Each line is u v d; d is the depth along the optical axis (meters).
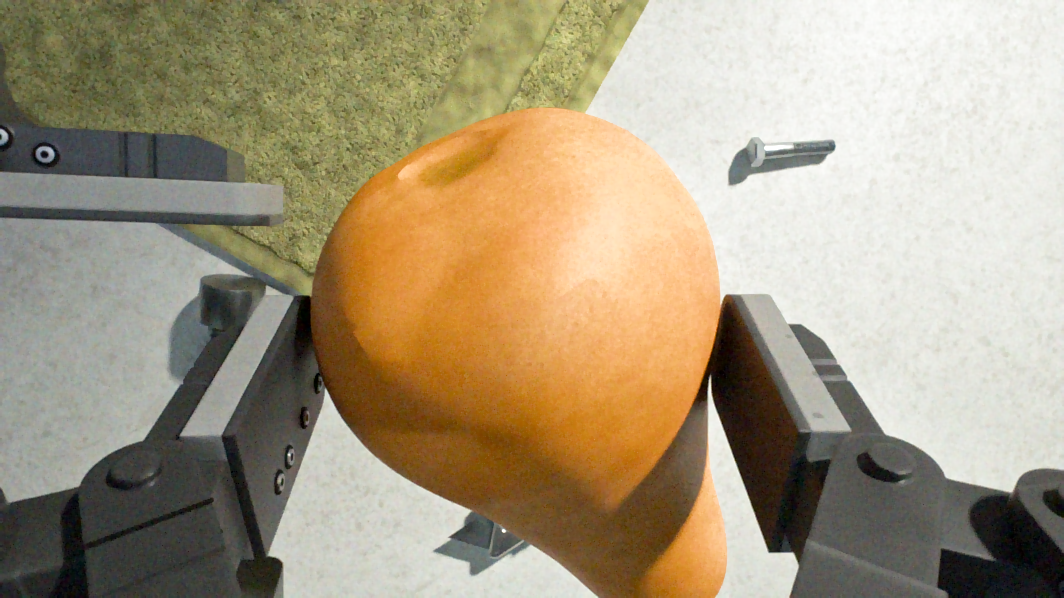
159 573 0.065
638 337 0.097
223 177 0.114
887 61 0.369
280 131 0.360
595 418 0.098
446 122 0.362
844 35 0.367
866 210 0.377
